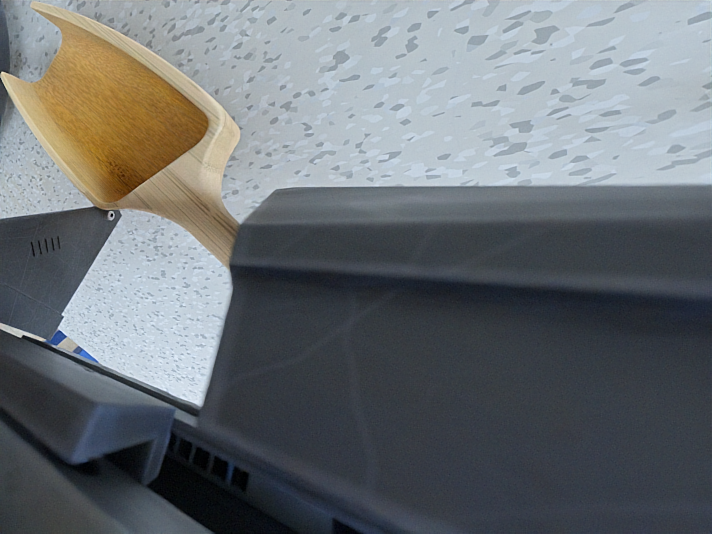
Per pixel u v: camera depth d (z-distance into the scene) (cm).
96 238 11.0
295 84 8.4
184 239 12.9
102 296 18.3
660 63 5.3
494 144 6.8
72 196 15.9
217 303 13.4
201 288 13.6
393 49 7.1
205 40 9.2
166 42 9.9
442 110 7.0
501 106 6.5
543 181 6.6
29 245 8.1
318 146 8.7
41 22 12.4
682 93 5.3
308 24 7.7
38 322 9.0
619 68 5.5
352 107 7.9
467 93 6.7
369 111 7.8
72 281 10.1
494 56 6.3
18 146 16.7
